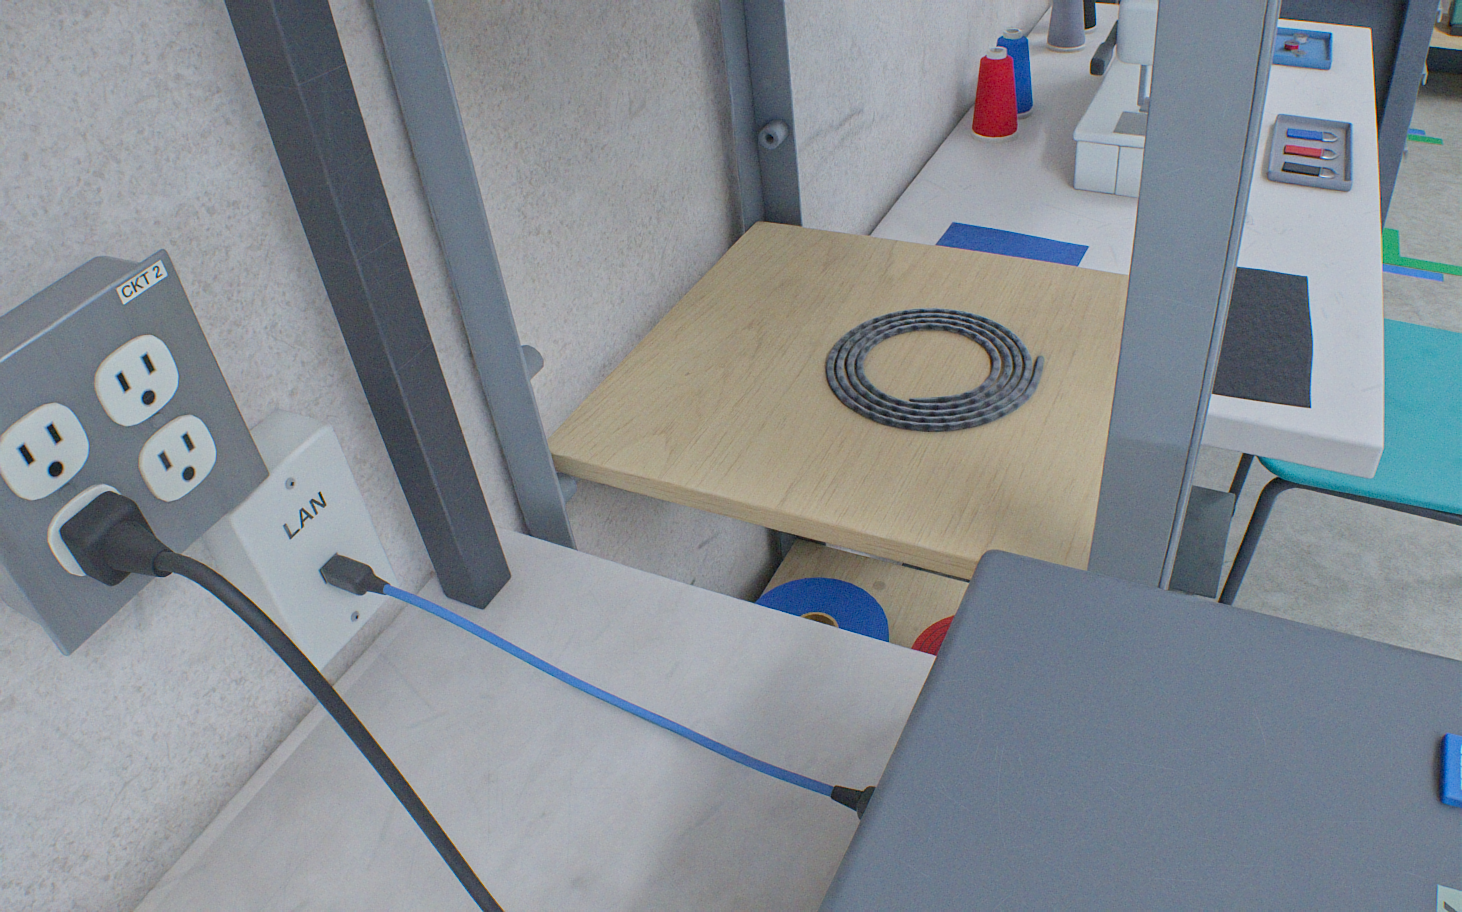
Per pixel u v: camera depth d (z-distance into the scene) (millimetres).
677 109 786
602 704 539
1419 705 298
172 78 414
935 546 575
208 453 417
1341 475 1234
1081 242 1132
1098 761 301
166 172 422
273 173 474
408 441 526
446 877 467
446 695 554
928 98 1321
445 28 551
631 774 503
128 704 458
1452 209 2601
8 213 364
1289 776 287
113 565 360
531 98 631
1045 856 279
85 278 380
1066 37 1596
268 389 500
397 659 578
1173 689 317
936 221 1202
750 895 447
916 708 326
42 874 428
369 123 520
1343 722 298
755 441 664
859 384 691
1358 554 1712
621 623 582
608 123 710
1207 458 1950
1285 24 1652
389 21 486
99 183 395
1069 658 332
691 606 587
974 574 369
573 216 698
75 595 374
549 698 546
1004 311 750
